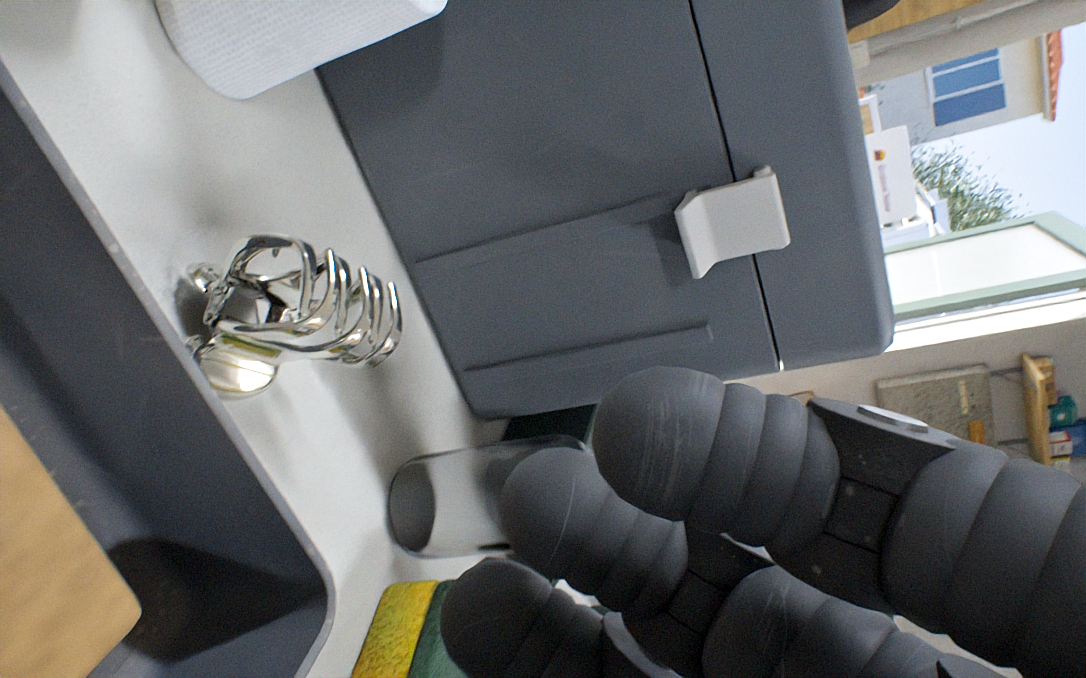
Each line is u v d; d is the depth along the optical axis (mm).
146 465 148
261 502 148
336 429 238
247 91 219
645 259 267
